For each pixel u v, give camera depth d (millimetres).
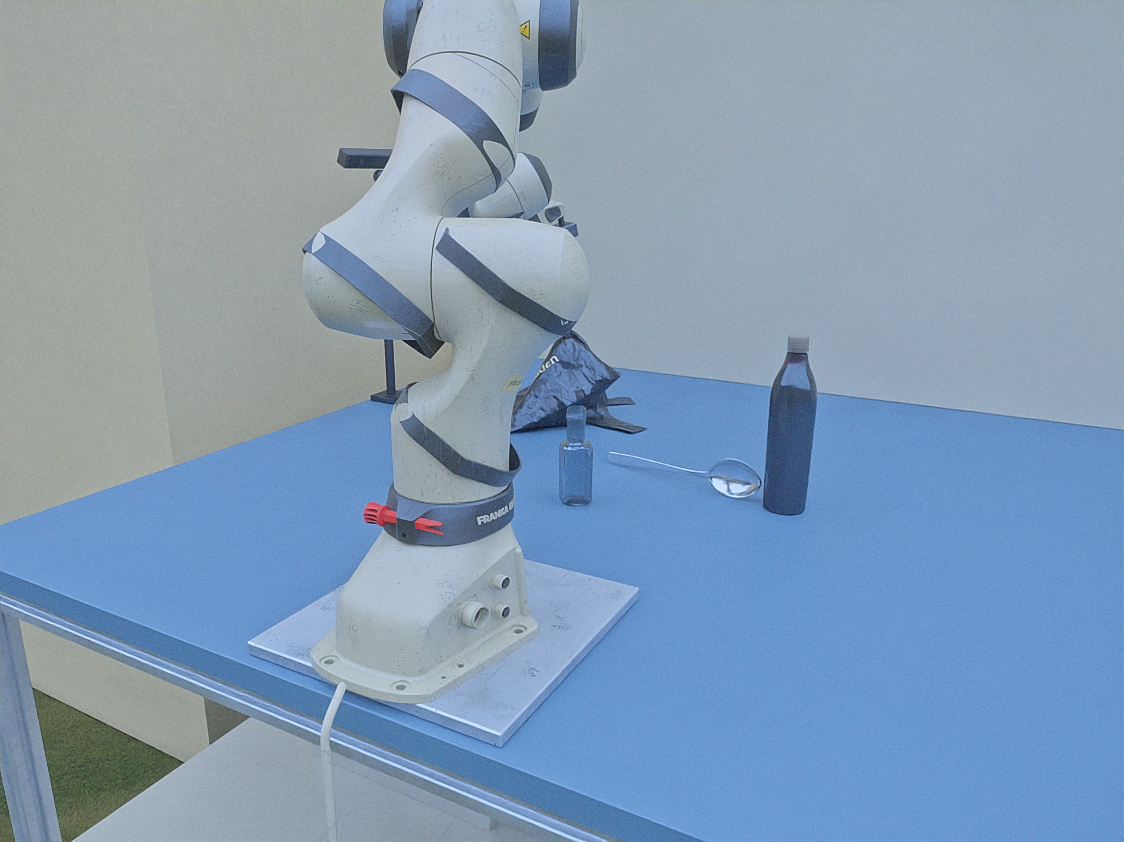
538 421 1469
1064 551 1033
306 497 1188
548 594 891
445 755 689
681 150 1781
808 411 1093
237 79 1516
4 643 1076
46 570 968
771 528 1094
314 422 1539
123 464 1590
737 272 1788
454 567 752
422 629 720
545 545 1040
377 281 708
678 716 716
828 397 1732
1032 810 613
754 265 1767
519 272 698
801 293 1735
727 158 1739
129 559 996
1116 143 1425
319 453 1372
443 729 697
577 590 900
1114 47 1395
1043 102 1459
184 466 1308
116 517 1116
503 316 708
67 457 1678
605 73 1819
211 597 909
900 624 864
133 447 1561
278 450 1385
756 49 1661
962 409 1643
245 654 803
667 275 1864
